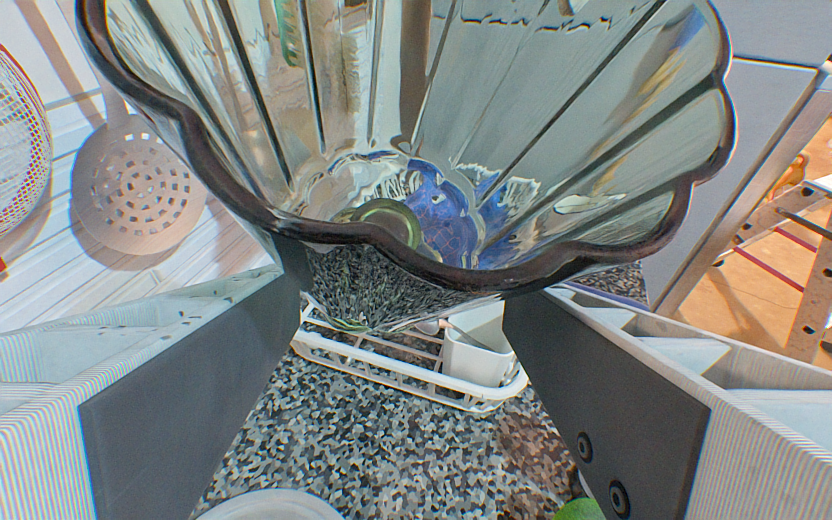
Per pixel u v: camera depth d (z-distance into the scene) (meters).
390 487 0.381
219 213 0.405
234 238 0.435
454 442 0.419
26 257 0.249
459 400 0.456
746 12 0.545
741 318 1.893
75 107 0.255
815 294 1.445
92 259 0.288
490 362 0.381
